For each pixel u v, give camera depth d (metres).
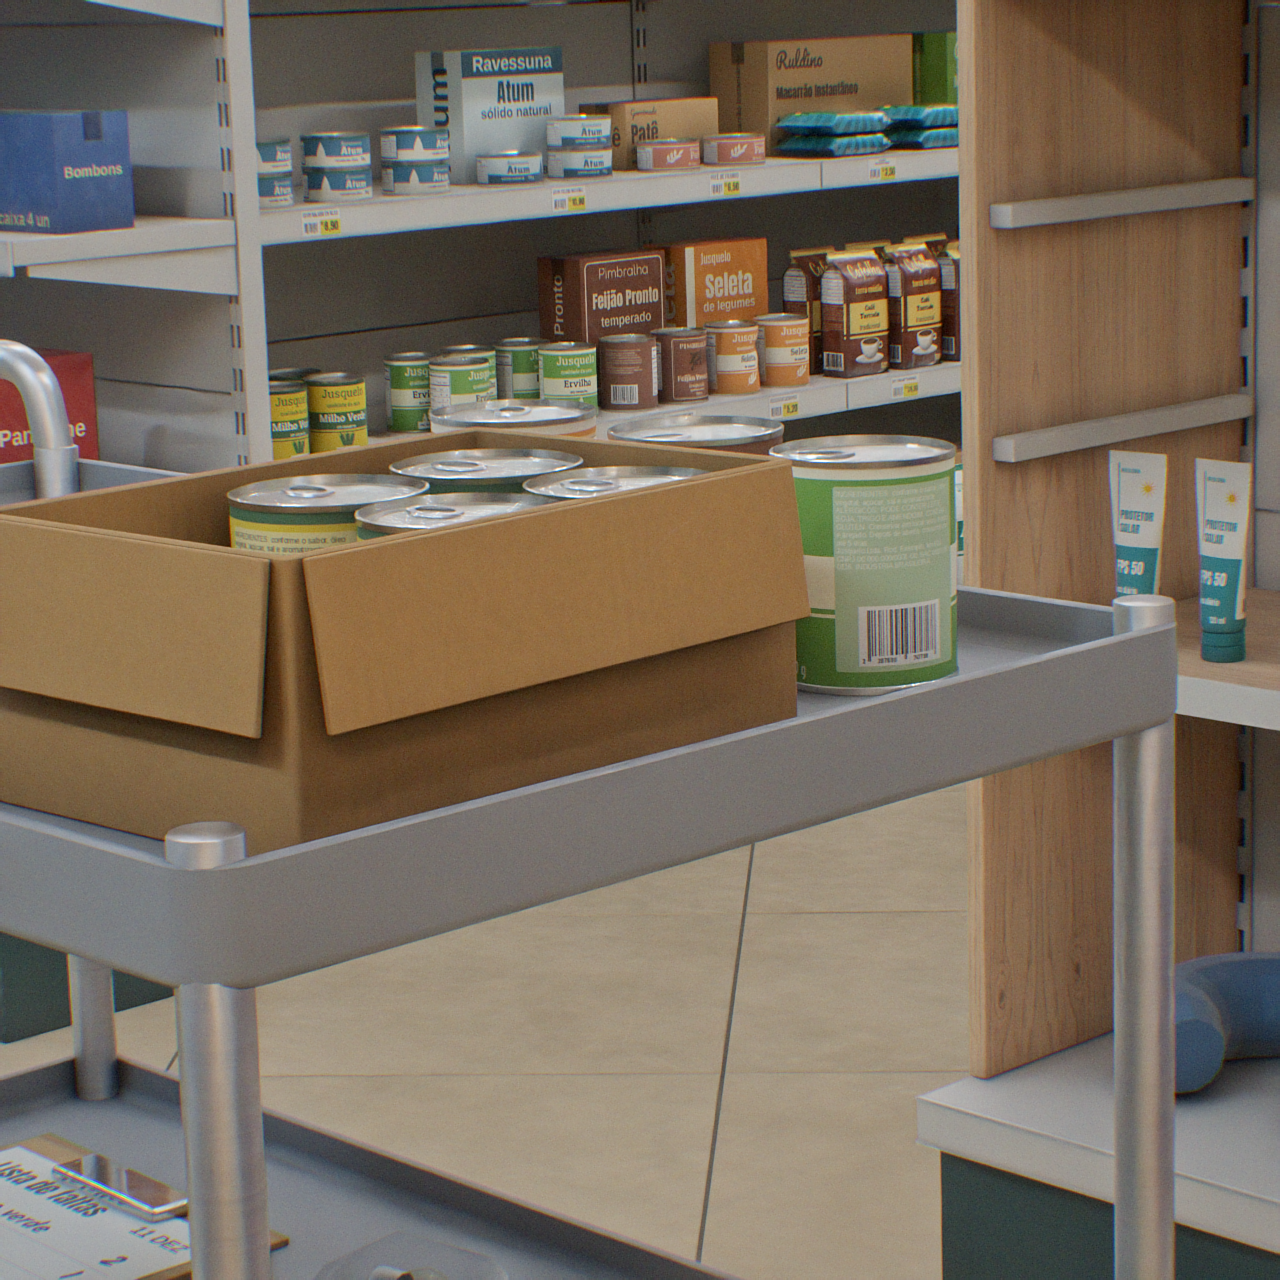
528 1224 1.697
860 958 3.888
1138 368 2.691
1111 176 2.636
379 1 4.390
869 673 1.312
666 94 4.776
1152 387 2.707
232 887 1.009
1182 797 2.805
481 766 1.130
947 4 5.173
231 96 3.722
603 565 1.153
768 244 4.960
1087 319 2.637
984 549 2.583
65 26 3.932
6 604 1.149
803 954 3.911
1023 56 2.543
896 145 4.723
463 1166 3.251
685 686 1.202
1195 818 2.822
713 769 1.148
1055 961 2.711
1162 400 2.718
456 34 4.489
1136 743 1.335
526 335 4.644
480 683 1.109
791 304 4.629
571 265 4.326
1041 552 2.633
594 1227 1.663
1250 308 2.771
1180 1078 2.585
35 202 3.631
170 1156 1.846
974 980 2.657
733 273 4.517
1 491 1.869
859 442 1.366
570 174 4.250
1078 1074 2.675
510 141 4.275
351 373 4.434
